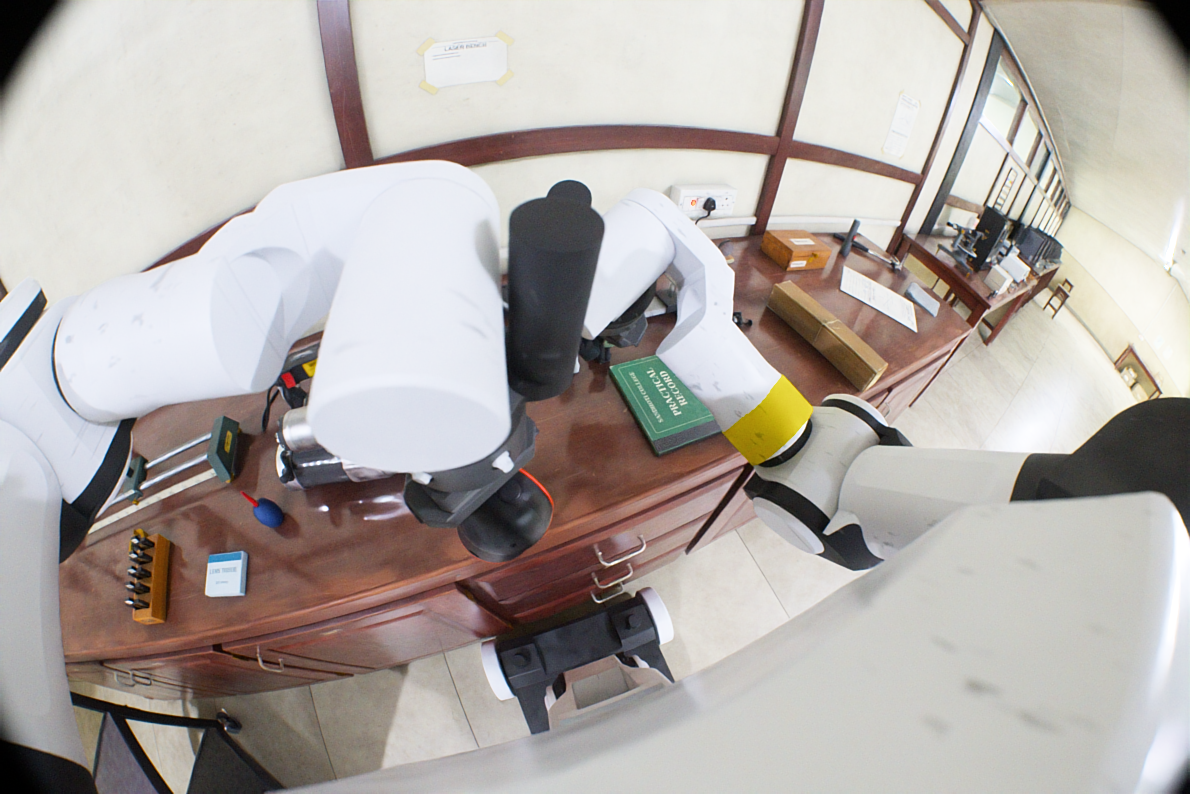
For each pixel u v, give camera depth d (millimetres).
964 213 1777
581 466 622
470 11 446
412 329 91
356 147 551
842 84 826
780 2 569
